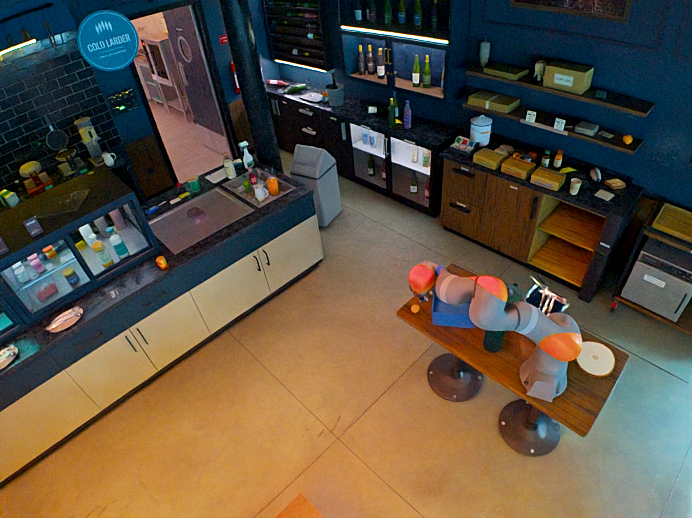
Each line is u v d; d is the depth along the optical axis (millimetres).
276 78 5731
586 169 3346
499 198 3534
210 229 3104
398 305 3567
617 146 2868
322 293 3745
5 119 3578
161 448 2723
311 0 4544
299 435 2749
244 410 2917
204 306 3131
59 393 2520
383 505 2375
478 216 3808
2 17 3184
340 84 4751
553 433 2593
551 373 1947
